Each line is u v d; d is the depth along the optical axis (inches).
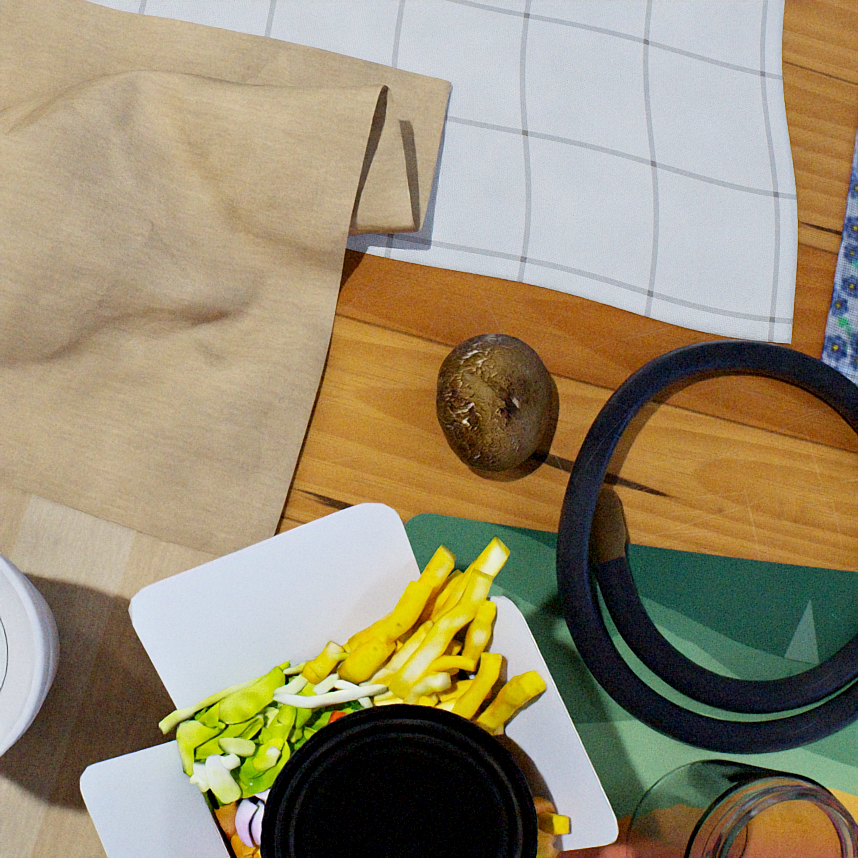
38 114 22.67
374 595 17.08
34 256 21.50
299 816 14.71
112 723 20.25
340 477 21.89
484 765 14.65
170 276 22.08
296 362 22.27
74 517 21.58
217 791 16.16
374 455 22.03
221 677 17.01
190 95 23.42
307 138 22.39
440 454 22.00
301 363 22.29
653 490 21.64
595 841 14.82
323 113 22.45
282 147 22.50
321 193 22.27
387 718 15.25
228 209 22.93
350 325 22.91
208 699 17.02
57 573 21.22
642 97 24.44
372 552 16.82
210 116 23.11
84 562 21.28
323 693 16.71
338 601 17.02
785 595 20.69
